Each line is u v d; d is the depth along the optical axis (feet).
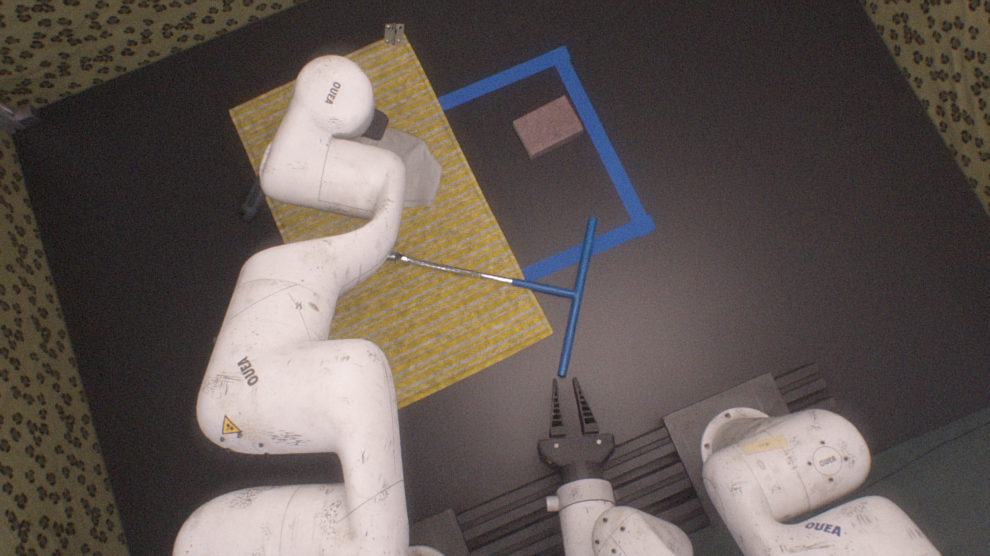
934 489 6.071
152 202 4.052
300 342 1.780
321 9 4.240
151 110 4.170
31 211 4.066
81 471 3.560
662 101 3.995
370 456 1.657
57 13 3.624
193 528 1.743
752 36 4.042
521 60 4.097
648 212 3.869
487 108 4.049
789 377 3.519
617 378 3.698
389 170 2.260
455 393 3.731
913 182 3.817
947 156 3.835
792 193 3.843
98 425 3.809
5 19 3.535
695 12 4.093
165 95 4.184
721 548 6.073
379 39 4.177
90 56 3.989
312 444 1.685
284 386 1.652
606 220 3.874
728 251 3.799
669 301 3.764
